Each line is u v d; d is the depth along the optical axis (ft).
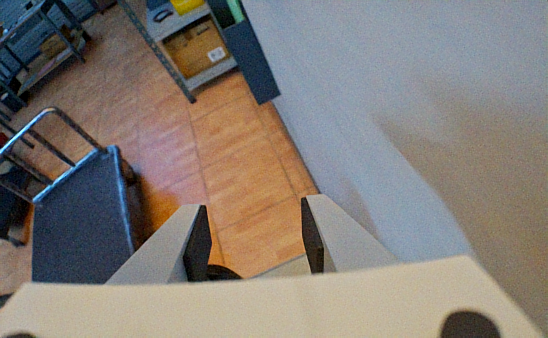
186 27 5.663
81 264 3.899
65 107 9.122
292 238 4.149
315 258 0.278
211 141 5.692
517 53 0.181
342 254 0.238
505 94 0.215
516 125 0.218
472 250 0.402
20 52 14.367
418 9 0.274
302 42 0.861
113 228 4.039
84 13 14.409
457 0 0.214
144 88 7.686
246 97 6.030
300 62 1.049
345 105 0.755
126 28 10.969
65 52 10.446
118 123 7.234
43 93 10.903
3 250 6.419
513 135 0.227
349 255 0.236
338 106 0.833
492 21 0.189
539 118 0.187
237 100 6.074
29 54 14.703
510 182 0.257
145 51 8.979
